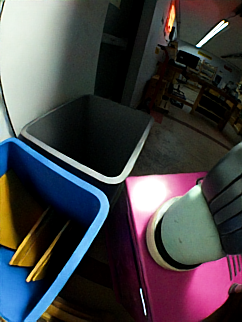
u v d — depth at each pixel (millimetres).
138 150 378
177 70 2176
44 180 360
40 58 306
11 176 359
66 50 381
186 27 2531
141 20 912
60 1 177
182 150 1540
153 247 197
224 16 700
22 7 104
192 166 1359
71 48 395
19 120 364
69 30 319
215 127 2536
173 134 1775
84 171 294
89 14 322
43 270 282
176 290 140
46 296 90
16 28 153
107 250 564
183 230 168
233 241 77
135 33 1037
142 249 219
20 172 406
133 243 258
